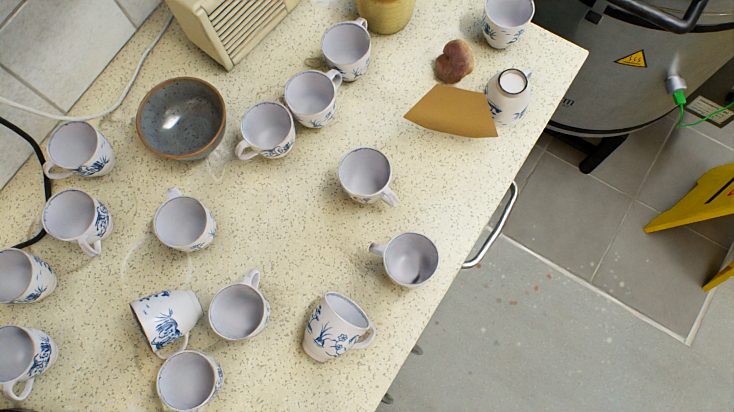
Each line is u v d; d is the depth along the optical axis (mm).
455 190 670
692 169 1620
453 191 670
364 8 682
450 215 662
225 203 670
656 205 1593
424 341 1500
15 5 565
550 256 1557
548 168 1628
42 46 619
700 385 1458
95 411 608
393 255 630
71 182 680
